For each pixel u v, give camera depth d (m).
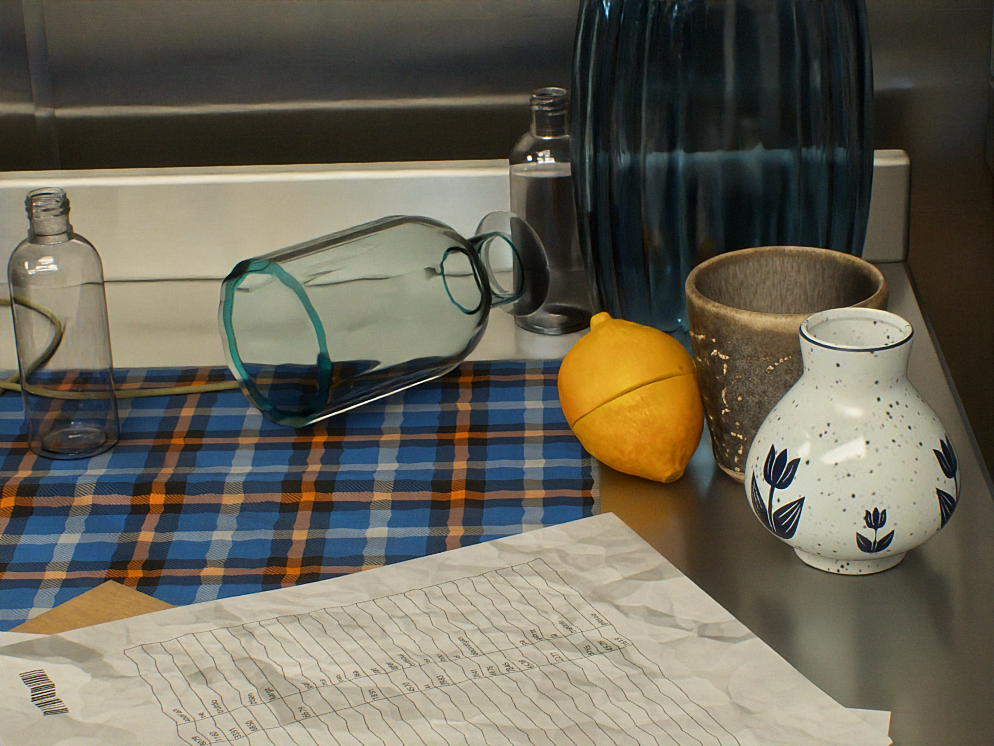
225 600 0.951
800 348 0.988
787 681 0.886
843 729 0.851
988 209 1.342
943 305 1.366
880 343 0.960
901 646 0.909
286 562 0.986
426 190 1.271
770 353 0.990
